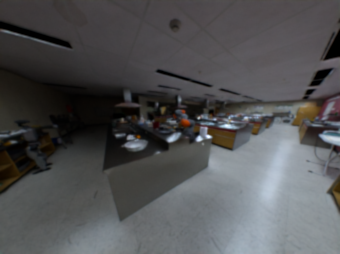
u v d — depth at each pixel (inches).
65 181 56.91
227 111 452.61
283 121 294.30
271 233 33.49
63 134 149.32
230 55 56.09
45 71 81.94
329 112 159.45
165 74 87.24
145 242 30.97
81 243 30.63
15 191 49.75
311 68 72.35
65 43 47.20
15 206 42.10
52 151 90.47
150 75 89.54
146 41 45.15
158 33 40.38
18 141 63.46
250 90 152.42
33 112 100.13
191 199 46.03
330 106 175.11
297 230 34.38
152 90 158.21
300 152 99.29
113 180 30.71
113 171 29.96
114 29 38.53
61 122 146.83
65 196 47.11
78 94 207.44
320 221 37.25
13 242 30.74
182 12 31.59
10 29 39.13
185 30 38.76
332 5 29.24
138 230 34.04
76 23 35.97
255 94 189.41
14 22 35.75
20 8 30.76
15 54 56.73
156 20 34.53
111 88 145.59
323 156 90.88
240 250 29.36
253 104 366.59
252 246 30.24
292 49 50.20
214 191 50.68
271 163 78.09
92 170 67.38
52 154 90.79
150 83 116.59
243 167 72.30
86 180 57.84
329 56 56.67
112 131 78.02
